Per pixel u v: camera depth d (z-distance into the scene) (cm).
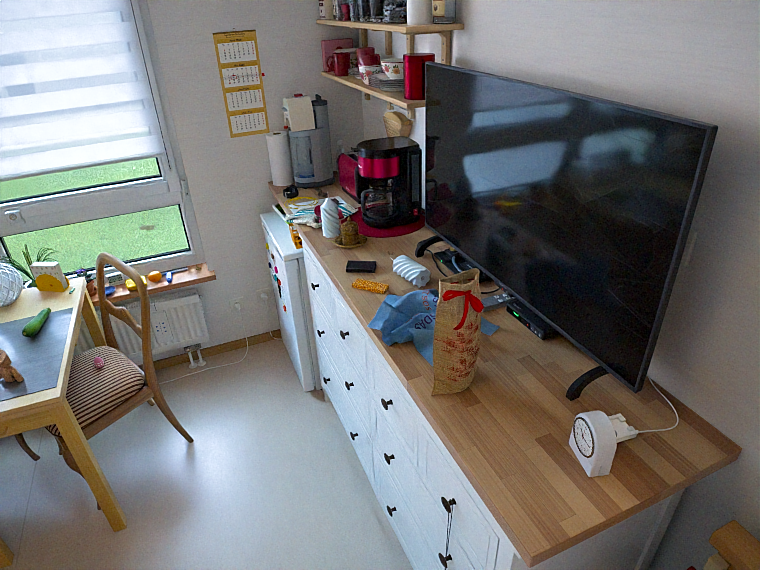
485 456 104.3
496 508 93.9
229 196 258.9
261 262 283.4
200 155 243.9
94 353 220.7
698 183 84.3
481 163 145.2
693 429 107.8
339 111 260.9
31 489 216.6
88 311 234.7
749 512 104.3
